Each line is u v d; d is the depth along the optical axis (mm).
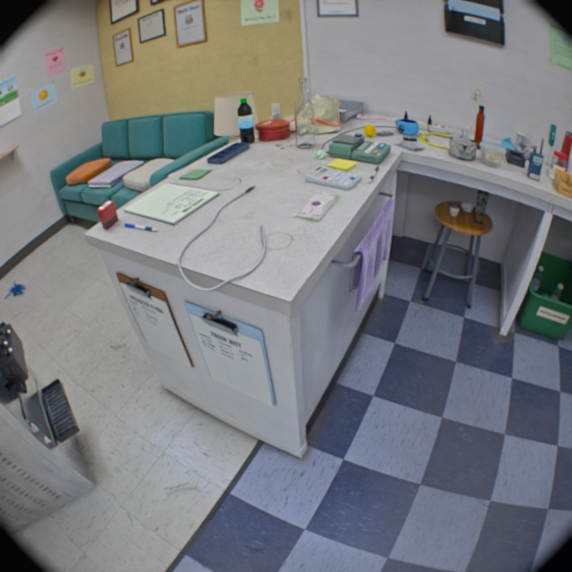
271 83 1952
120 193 2035
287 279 671
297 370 821
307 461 1137
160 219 889
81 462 1044
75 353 1561
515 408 1175
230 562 833
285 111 2046
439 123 1636
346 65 1670
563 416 1074
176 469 1113
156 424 1266
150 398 1364
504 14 999
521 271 1366
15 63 1551
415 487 1007
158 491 1035
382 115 1747
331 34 1571
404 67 1523
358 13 1407
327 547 871
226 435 1233
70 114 2367
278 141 1369
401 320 1638
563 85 1061
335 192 952
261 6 1593
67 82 2169
